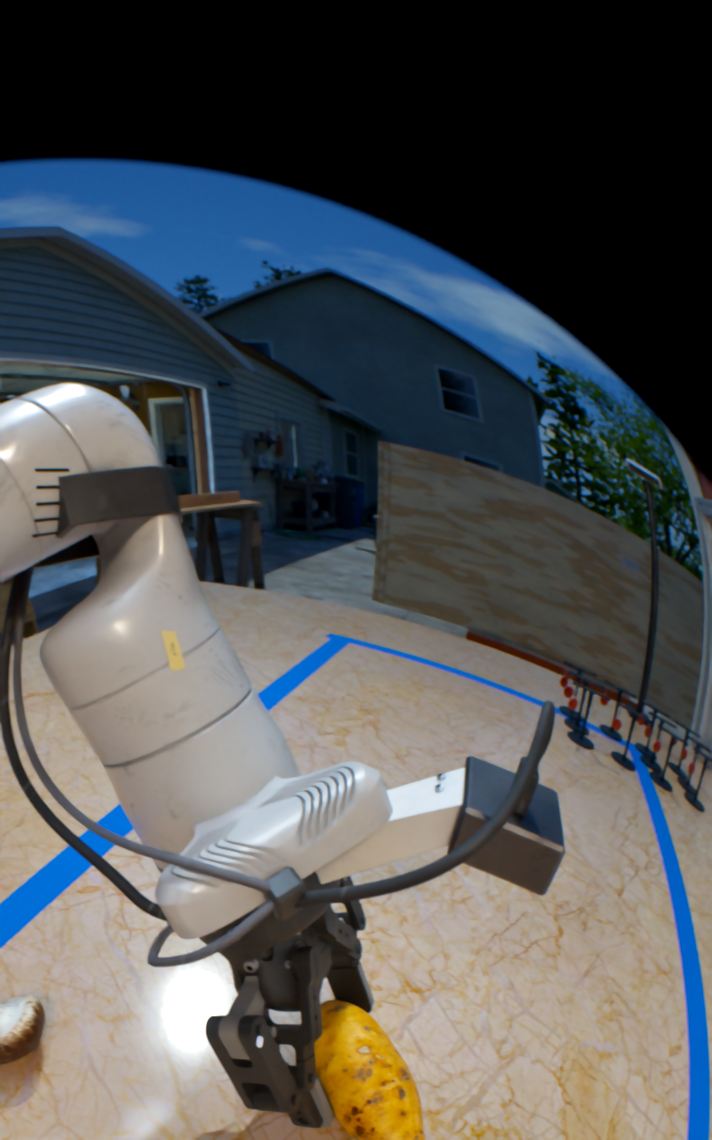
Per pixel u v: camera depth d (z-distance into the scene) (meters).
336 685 0.758
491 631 2.897
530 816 0.171
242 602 1.104
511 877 0.179
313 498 8.318
